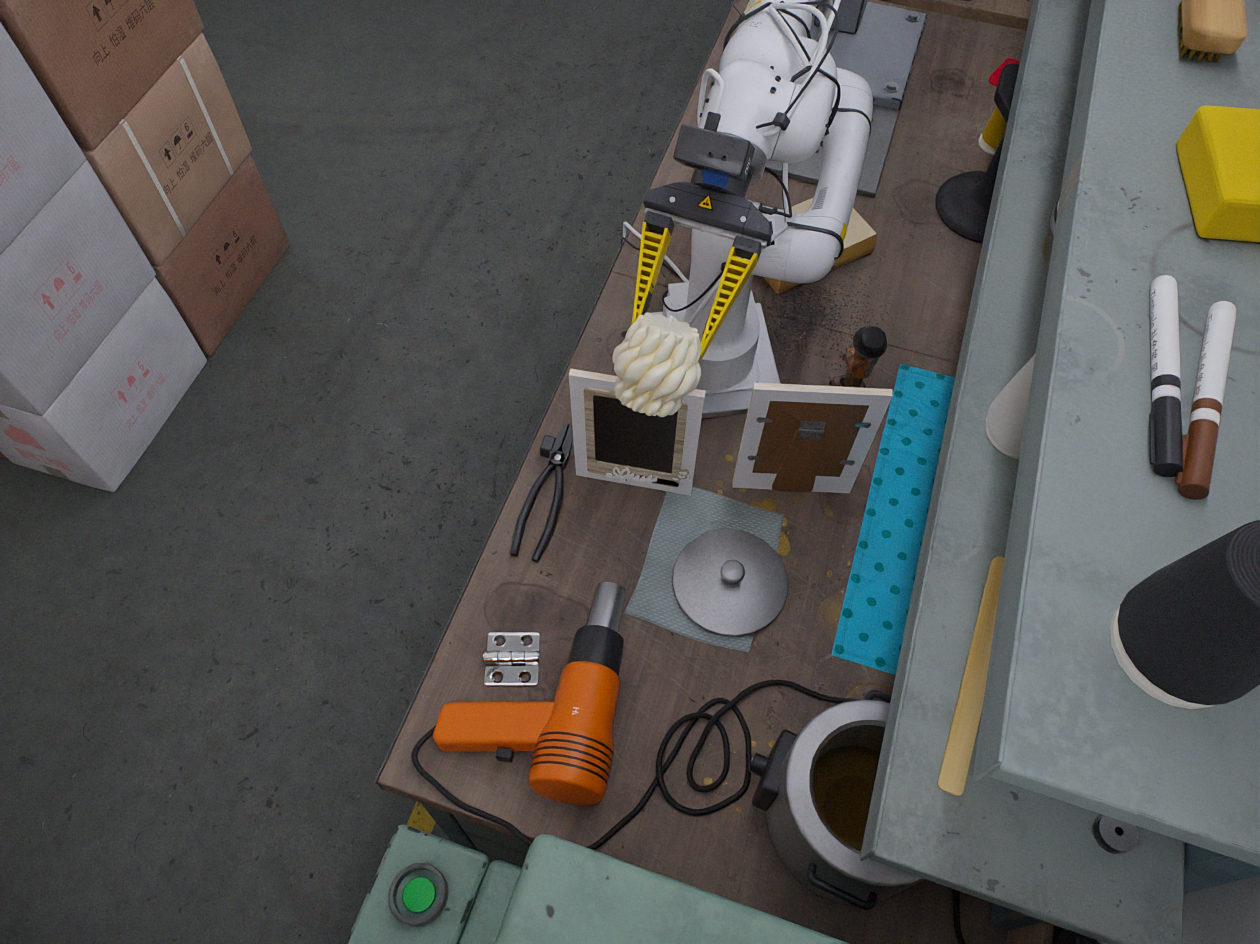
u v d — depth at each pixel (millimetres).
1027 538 503
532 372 2348
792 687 1131
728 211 955
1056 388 561
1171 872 663
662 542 1228
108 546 2093
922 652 740
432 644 1991
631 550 1222
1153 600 447
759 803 1032
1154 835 675
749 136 944
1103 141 668
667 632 1167
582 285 2492
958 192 1523
